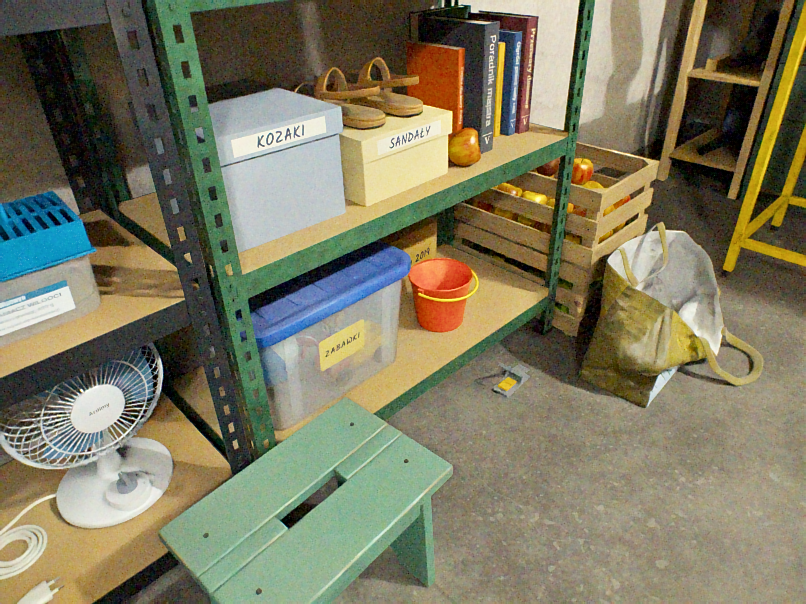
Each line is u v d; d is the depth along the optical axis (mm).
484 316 1465
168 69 666
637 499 1151
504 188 1618
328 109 897
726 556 1045
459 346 1366
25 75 928
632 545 1068
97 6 591
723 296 1740
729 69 2270
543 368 1490
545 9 1763
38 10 559
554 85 1944
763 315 1654
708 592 991
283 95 978
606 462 1231
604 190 1377
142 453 1082
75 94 952
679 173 2555
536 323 1655
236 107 923
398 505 835
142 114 659
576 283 1513
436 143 1091
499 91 1274
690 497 1151
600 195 1367
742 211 1714
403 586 1016
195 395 1252
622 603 980
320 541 791
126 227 1045
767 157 1614
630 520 1112
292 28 1215
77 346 709
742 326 1614
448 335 1403
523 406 1378
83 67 953
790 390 1396
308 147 903
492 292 1557
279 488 867
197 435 1153
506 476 1208
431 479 872
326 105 917
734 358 1501
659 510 1129
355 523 812
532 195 1565
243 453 972
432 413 1368
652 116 2542
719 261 1912
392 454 915
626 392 1384
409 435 1312
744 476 1190
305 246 907
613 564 1039
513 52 1231
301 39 1238
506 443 1283
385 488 861
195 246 767
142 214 1026
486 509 1143
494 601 989
